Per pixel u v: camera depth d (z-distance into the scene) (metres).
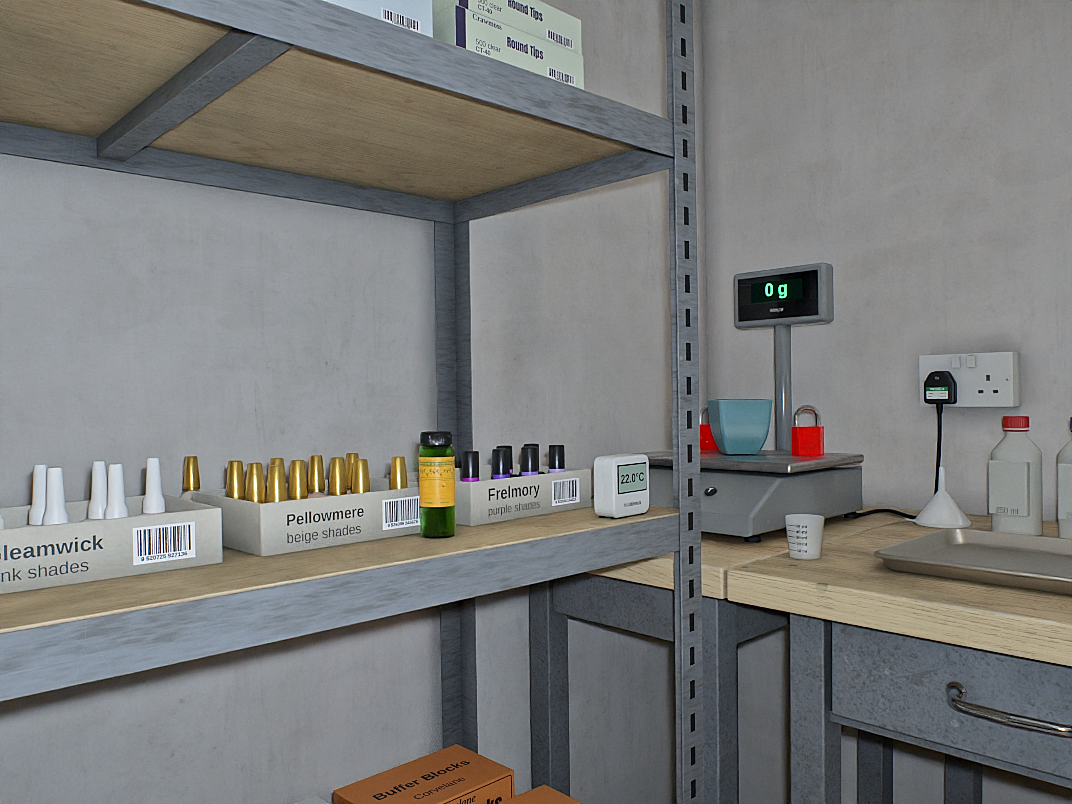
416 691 1.243
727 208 1.715
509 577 0.752
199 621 0.561
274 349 1.093
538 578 0.777
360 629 1.179
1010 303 1.328
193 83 0.714
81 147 0.911
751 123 1.670
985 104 1.349
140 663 0.534
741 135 1.687
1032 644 0.736
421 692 1.250
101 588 0.588
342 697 1.158
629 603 1.171
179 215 1.008
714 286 1.741
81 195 0.933
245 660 1.062
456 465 1.270
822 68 1.556
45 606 0.537
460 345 1.262
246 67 0.681
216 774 1.034
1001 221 1.335
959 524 1.226
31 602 0.548
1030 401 1.309
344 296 1.164
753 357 1.676
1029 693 0.789
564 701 1.300
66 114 0.842
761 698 1.673
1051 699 0.775
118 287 0.960
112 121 0.867
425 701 1.254
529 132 0.933
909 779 1.456
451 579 0.708
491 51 0.865
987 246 1.352
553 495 0.939
